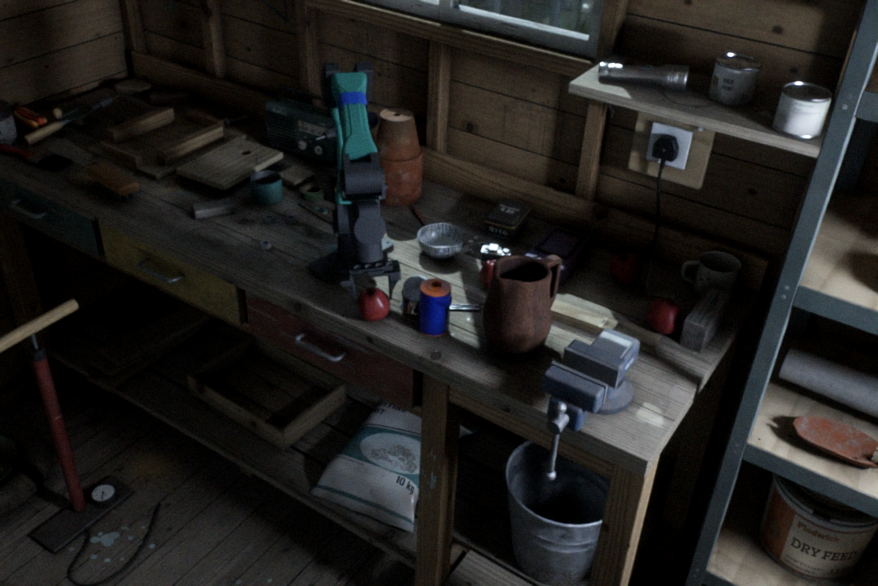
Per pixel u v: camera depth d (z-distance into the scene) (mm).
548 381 1428
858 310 1339
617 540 1611
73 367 2653
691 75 1723
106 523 2381
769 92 1662
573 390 1406
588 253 1959
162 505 2438
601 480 2103
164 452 2603
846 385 1586
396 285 1823
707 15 1713
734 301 1825
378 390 1773
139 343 2656
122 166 2213
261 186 2054
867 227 1534
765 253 1872
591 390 1396
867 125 1568
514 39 1955
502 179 2089
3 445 2506
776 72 1690
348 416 2502
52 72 2512
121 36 2666
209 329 2813
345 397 2537
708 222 1912
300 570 2278
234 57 2511
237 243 1934
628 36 1822
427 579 2028
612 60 1778
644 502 1572
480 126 2135
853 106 1209
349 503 2218
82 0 2513
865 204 1604
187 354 2705
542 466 2146
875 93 1187
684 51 1771
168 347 2703
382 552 2334
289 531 2379
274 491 2493
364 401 2557
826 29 1606
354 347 1753
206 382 2583
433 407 1735
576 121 1980
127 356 2604
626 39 1827
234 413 2448
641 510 1574
